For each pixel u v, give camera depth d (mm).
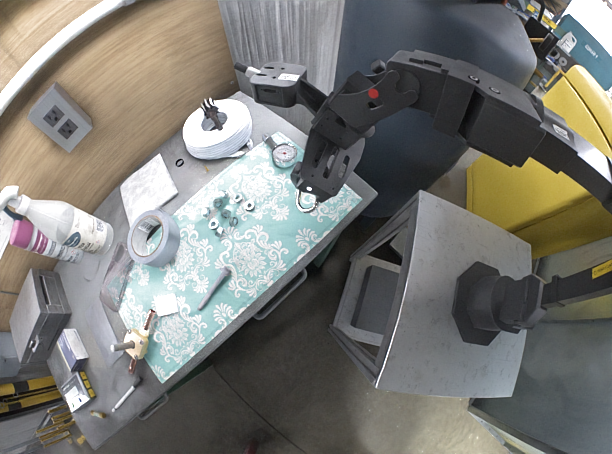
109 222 390
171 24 233
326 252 831
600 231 417
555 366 559
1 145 106
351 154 216
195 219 389
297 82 156
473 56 235
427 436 910
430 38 251
